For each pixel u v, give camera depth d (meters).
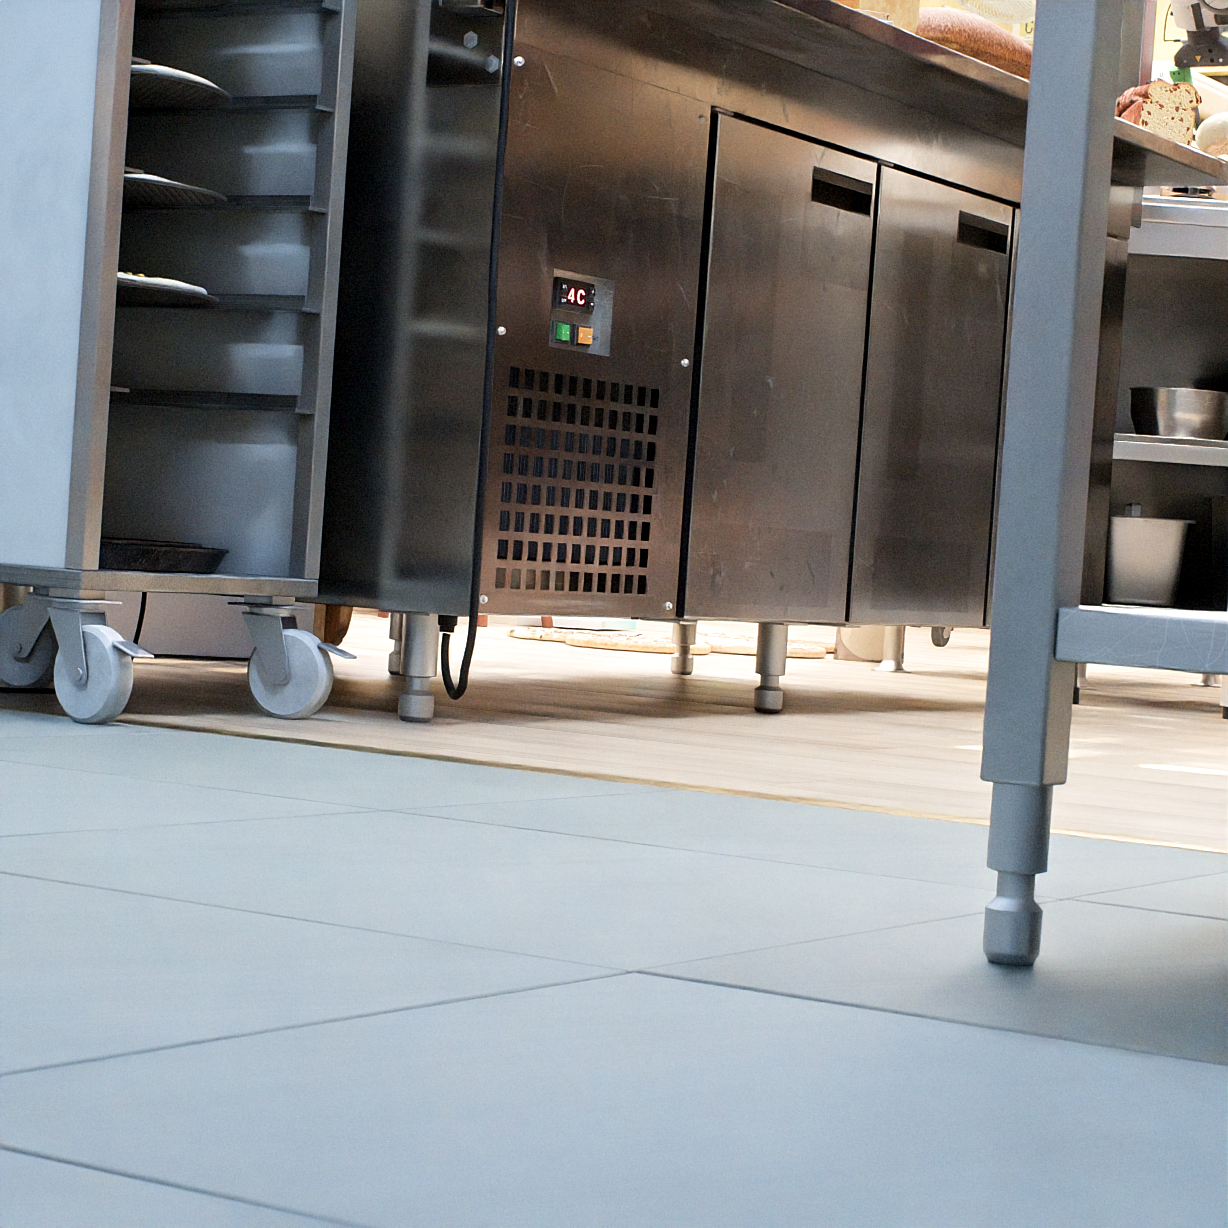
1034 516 1.660
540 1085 1.209
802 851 2.232
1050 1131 1.187
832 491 4.003
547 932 1.680
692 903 1.862
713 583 3.748
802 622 4.091
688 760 3.090
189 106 3.365
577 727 3.503
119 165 3.003
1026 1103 1.246
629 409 3.548
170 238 3.443
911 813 2.607
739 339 3.760
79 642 3.019
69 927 1.566
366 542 3.369
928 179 4.183
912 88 3.970
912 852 2.284
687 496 3.695
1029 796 1.664
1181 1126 1.219
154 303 3.388
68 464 3.014
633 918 1.769
